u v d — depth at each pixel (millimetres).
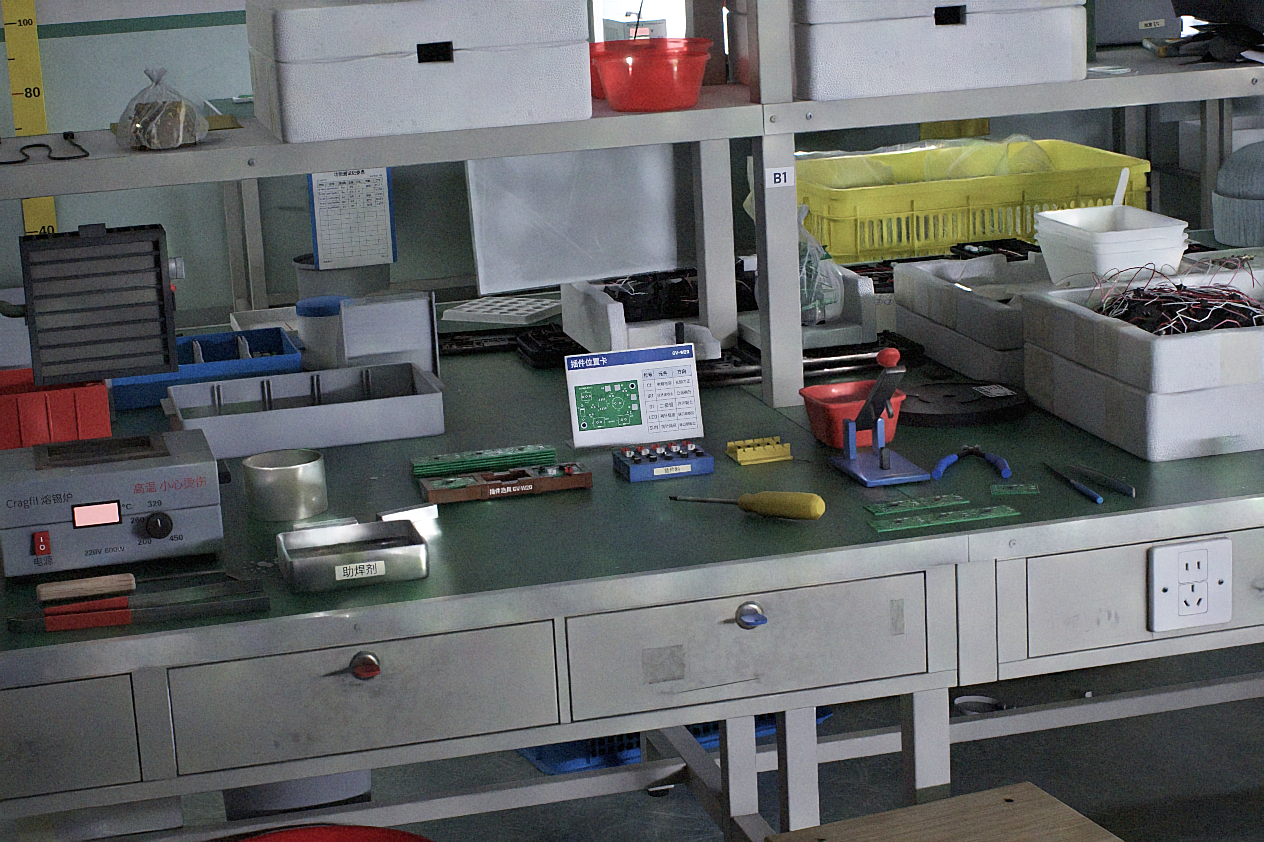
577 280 3142
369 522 2493
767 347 2892
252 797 3424
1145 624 2405
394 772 3897
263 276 6679
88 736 2160
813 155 7694
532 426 2871
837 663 2329
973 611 2353
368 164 2708
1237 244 3806
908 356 3104
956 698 4064
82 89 7089
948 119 2868
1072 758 3801
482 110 2721
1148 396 2547
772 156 2834
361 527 2358
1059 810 2443
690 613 2281
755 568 2284
